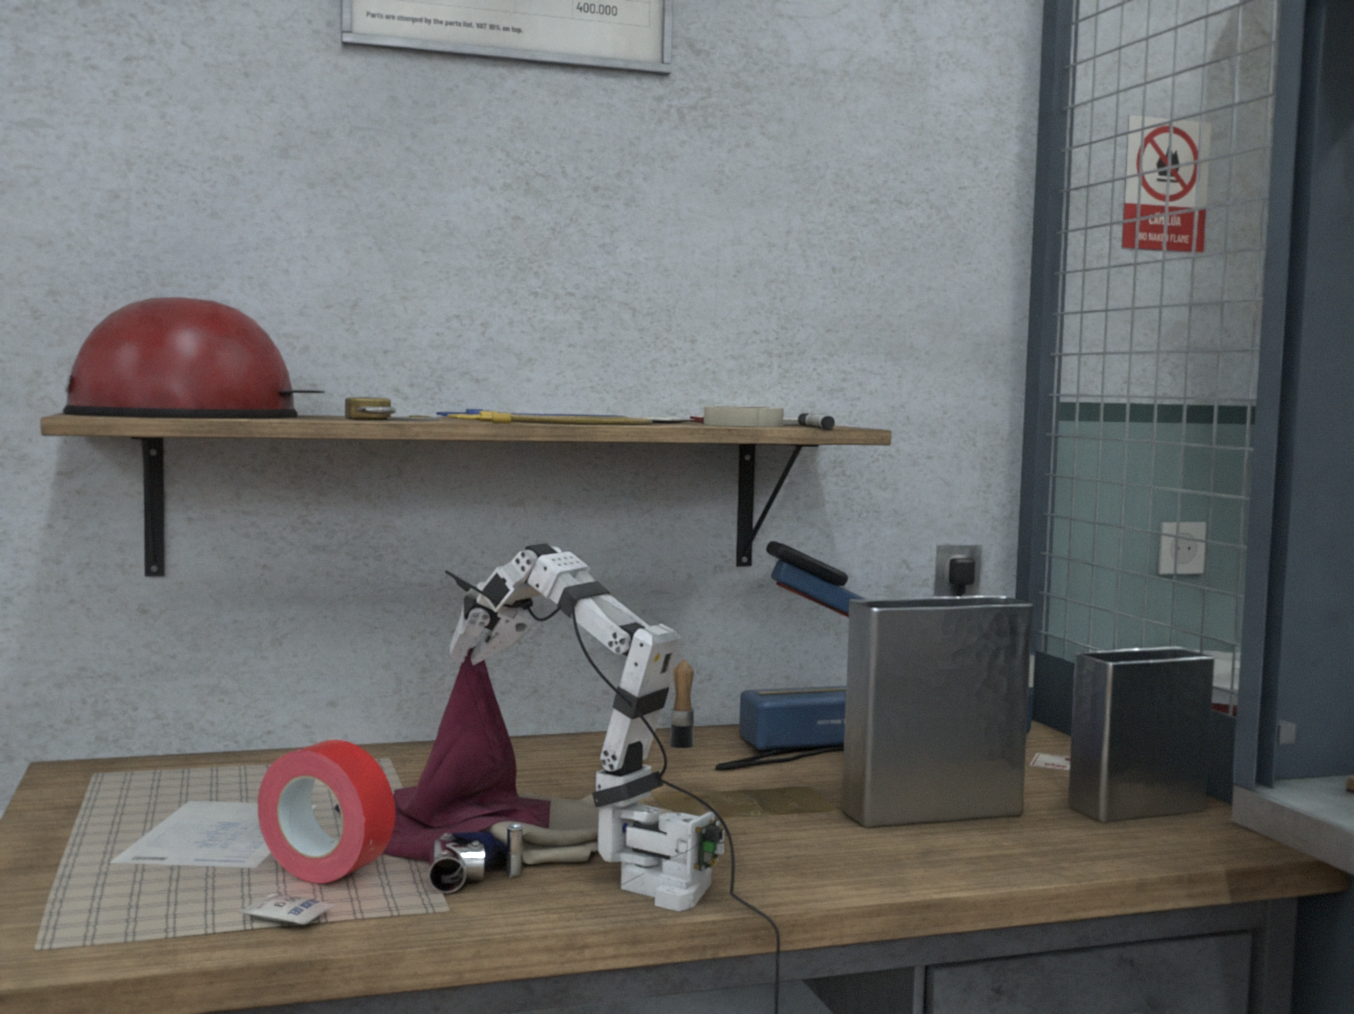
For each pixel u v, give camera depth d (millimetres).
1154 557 2225
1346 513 1426
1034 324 2096
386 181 1811
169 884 1333
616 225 1909
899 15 2005
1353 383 1413
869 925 1334
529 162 1865
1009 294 2102
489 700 1525
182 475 1770
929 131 2037
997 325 2101
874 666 1542
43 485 1722
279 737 1837
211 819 1531
